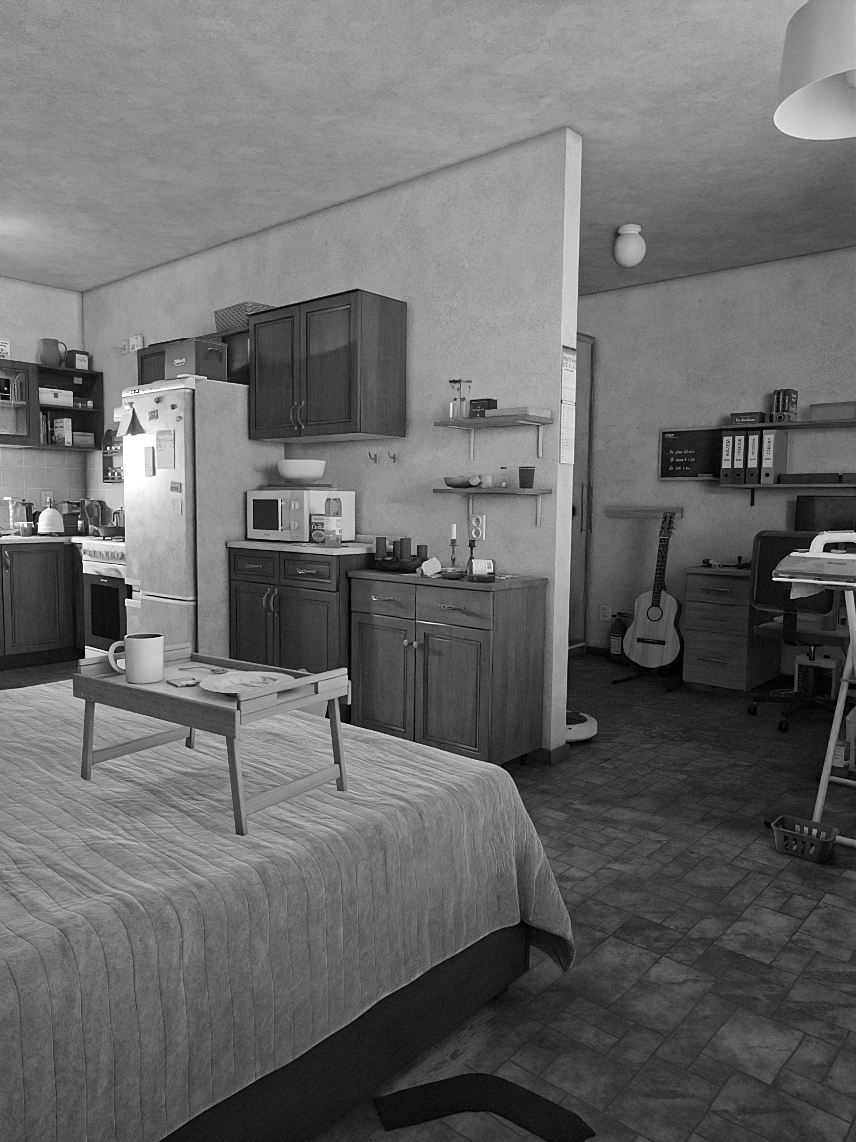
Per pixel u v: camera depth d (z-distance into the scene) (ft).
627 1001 5.902
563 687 11.417
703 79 9.328
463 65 9.088
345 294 11.850
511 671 10.579
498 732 10.446
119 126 10.675
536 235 10.930
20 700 7.645
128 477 13.919
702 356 17.277
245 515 13.688
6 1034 3.195
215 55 8.941
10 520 17.532
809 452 15.976
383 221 12.767
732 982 6.152
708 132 10.653
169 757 6.056
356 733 6.609
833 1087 5.052
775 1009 5.828
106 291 18.594
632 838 8.781
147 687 5.383
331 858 4.533
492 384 11.556
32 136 11.000
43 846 4.474
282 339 12.881
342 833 4.719
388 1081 5.060
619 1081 5.083
